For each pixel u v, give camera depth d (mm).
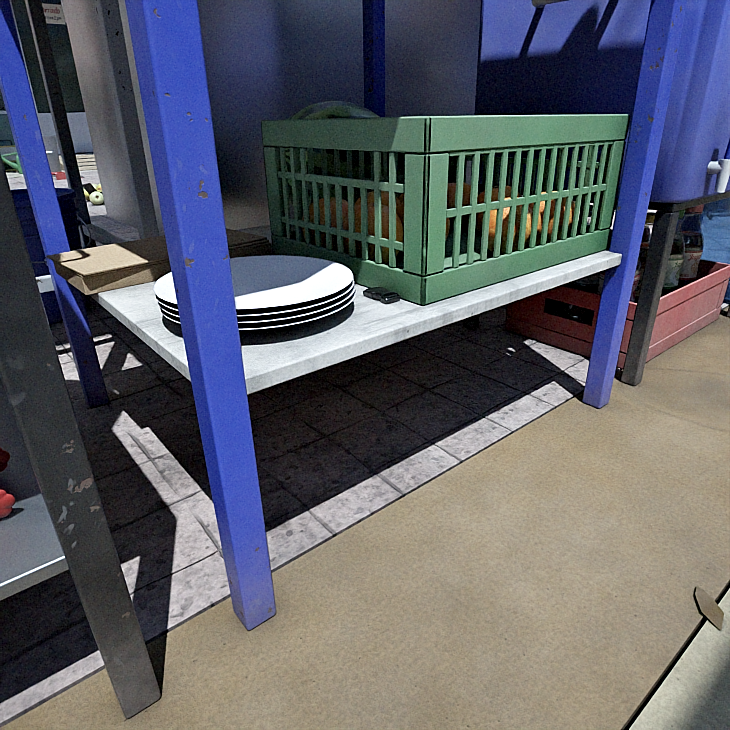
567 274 624
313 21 1021
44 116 5657
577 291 940
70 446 298
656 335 932
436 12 1198
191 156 298
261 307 415
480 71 896
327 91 1090
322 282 514
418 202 481
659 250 765
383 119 485
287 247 682
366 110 819
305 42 1025
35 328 267
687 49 657
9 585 320
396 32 1148
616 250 702
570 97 790
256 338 450
